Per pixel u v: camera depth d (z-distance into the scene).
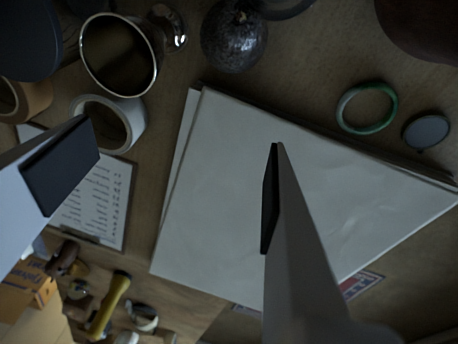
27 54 0.218
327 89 0.320
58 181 0.081
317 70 0.309
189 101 0.334
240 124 0.341
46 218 0.081
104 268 0.830
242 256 0.526
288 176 0.072
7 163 0.065
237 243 0.502
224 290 0.630
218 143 0.366
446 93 0.299
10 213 0.067
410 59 0.284
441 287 1.708
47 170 0.075
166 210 0.479
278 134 0.340
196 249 0.540
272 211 0.064
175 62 0.334
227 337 2.971
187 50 0.322
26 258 2.344
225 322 2.711
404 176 0.344
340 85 0.314
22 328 2.318
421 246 1.509
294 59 0.306
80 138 0.089
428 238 1.461
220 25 0.217
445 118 0.305
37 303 2.271
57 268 0.688
